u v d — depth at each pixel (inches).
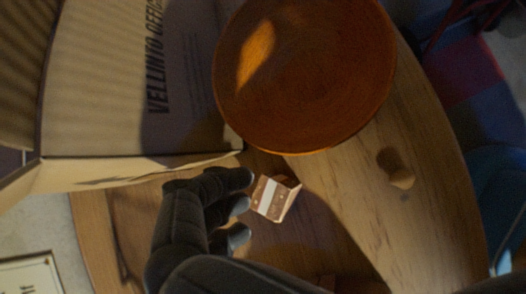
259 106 6.12
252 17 5.76
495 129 25.19
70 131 2.44
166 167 5.80
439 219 4.35
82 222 9.71
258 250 6.59
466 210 4.03
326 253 5.59
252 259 6.65
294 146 4.68
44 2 2.09
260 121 5.75
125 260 10.69
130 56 3.97
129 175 5.54
